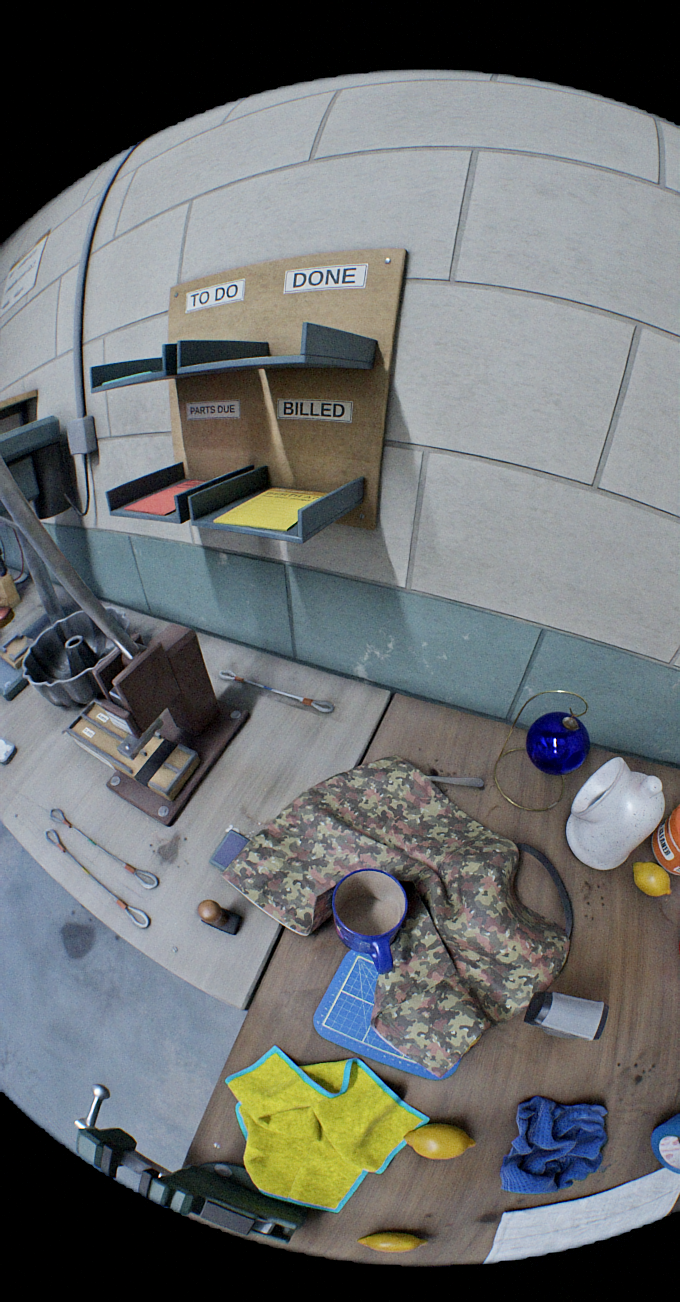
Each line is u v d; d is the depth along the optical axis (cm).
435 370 39.0
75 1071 40.6
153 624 80.3
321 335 26.9
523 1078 28.2
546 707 68.3
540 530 49.0
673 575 46.9
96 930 86.2
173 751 53.0
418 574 58.4
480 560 54.3
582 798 54.5
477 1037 28.6
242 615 74.1
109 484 60.6
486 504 48.8
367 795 56.9
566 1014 25.6
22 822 38.5
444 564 56.2
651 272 23.7
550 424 39.9
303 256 29.7
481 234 26.0
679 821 49.9
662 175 12.1
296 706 68.7
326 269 30.9
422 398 41.7
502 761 65.7
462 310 33.2
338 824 50.3
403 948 38.2
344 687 74.1
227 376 42.5
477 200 22.6
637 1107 22.7
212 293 33.6
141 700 42.6
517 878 49.7
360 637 69.4
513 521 49.3
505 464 44.7
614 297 27.5
